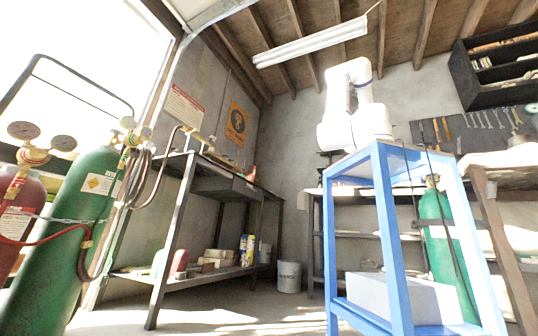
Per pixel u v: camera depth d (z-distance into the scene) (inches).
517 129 69.24
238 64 106.69
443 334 19.93
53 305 24.66
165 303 47.52
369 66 49.60
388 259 21.00
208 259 61.93
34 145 23.49
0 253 21.61
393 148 26.29
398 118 89.69
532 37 69.58
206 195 70.26
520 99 71.87
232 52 100.32
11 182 23.02
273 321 41.64
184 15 66.28
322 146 39.96
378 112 34.92
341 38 75.63
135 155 43.16
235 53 92.62
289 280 66.27
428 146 78.39
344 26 72.98
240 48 96.52
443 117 81.39
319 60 101.23
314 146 102.21
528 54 73.59
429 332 20.17
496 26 80.53
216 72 91.05
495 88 67.04
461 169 45.70
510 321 52.73
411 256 69.49
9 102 27.76
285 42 93.29
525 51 72.60
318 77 111.69
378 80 101.28
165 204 61.66
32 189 24.33
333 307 29.11
